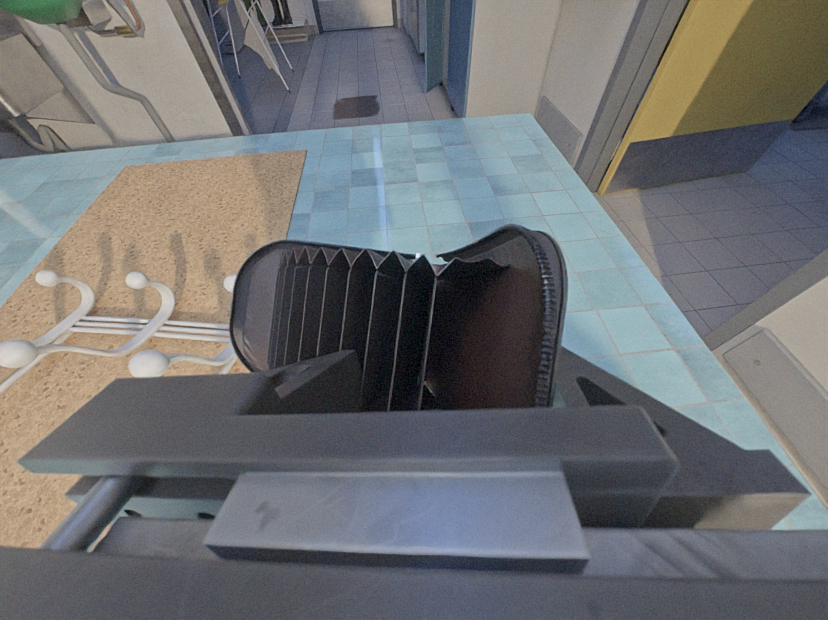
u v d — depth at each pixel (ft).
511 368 0.293
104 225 1.361
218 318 1.030
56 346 0.701
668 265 4.644
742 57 4.195
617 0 4.082
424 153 1.659
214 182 1.540
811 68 4.560
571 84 5.304
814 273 2.444
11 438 0.811
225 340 0.929
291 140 1.803
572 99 5.331
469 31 5.452
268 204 1.410
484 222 1.297
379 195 1.439
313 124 7.973
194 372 0.913
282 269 0.438
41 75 3.964
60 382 0.906
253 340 0.588
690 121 4.842
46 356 0.962
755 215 5.281
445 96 8.799
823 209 5.329
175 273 1.164
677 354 0.907
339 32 13.600
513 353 0.293
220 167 1.627
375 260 0.333
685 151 5.301
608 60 4.389
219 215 1.373
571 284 1.081
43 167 1.727
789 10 3.833
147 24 4.025
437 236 1.254
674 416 0.204
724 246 4.851
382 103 8.641
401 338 0.336
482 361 0.371
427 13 6.778
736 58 4.188
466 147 1.684
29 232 1.367
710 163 5.663
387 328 0.378
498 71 5.948
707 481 0.167
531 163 1.566
